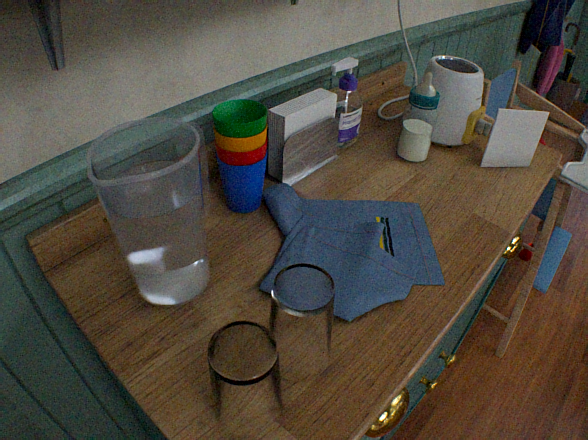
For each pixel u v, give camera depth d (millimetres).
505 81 1241
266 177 708
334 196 679
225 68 627
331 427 399
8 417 607
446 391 1353
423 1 955
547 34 1716
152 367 442
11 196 453
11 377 581
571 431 1201
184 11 523
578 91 3378
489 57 1528
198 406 411
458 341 1227
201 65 591
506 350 1472
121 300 508
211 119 637
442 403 1319
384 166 750
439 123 773
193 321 491
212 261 565
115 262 556
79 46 442
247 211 638
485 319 1585
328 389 431
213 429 393
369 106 933
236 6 580
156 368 441
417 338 481
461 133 778
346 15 772
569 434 1193
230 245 589
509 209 671
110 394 796
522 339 1508
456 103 742
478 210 665
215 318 496
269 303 516
